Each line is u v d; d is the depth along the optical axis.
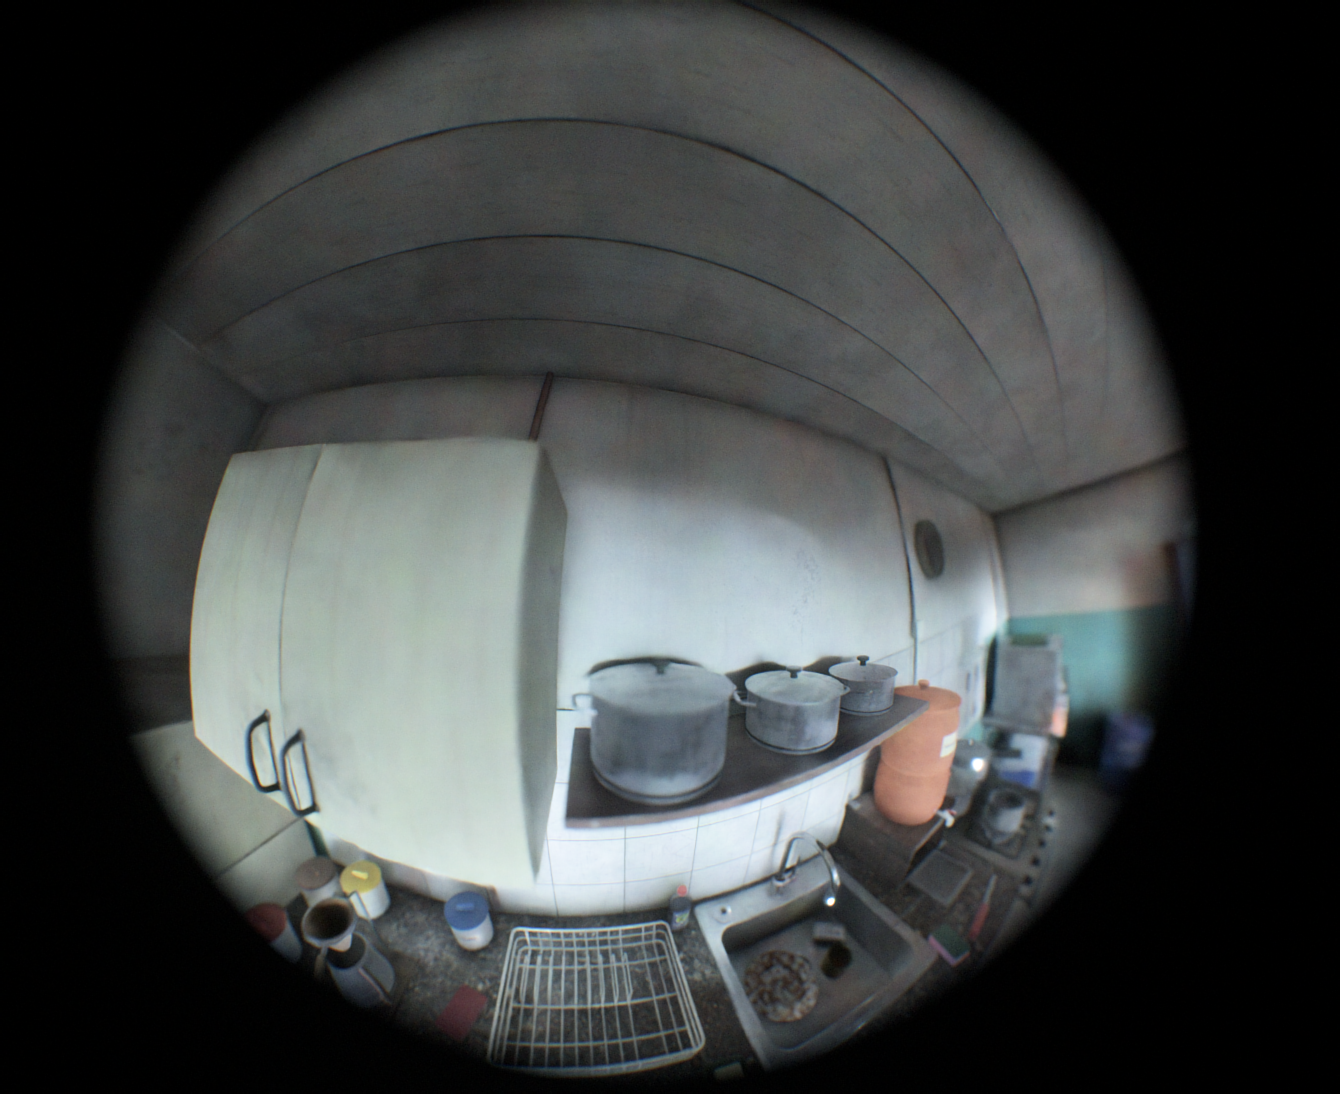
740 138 0.126
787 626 0.623
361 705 0.170
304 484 0.206
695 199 0.235
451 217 0.213
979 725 0.719
